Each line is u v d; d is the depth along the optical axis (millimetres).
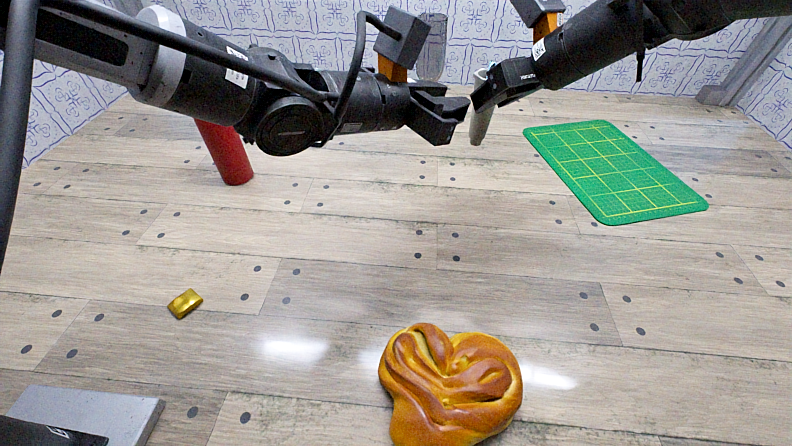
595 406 360
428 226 536
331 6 774
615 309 439
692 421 351
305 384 371
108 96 777
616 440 339
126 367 381
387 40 309
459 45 812
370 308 436
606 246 513
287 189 593
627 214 557
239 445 332
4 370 377
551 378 379
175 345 399
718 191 604
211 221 538
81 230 521
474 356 346
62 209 552
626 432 344
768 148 700
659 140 716
